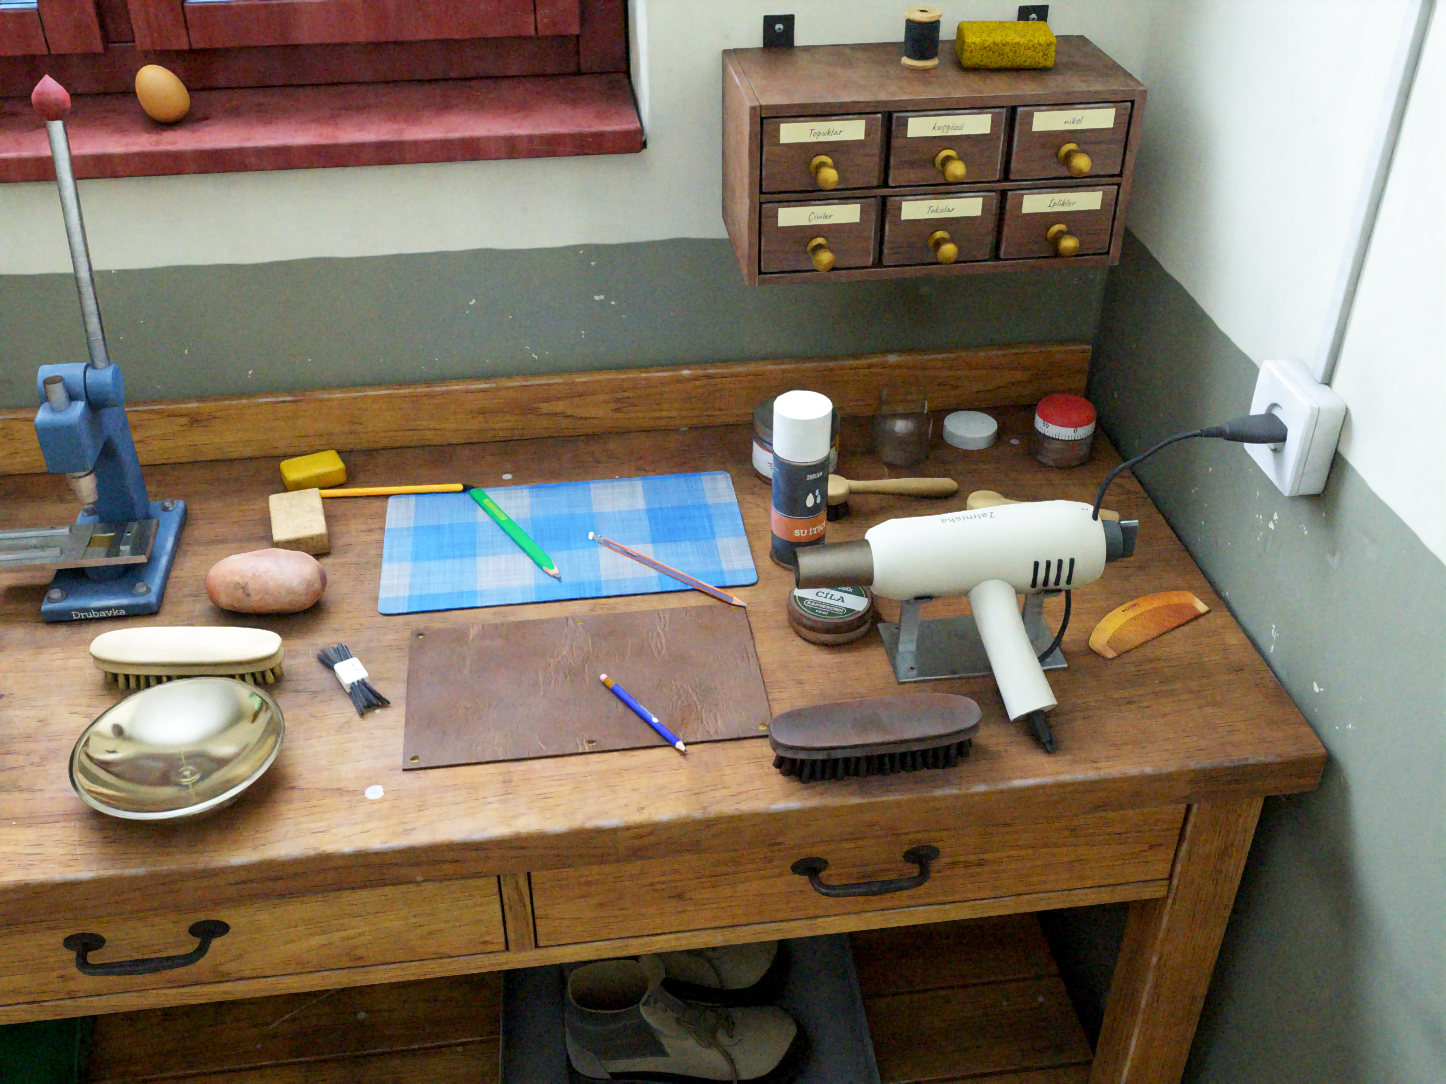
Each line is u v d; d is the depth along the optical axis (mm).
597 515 1436
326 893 1150
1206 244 1331
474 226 1450
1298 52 1149
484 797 1117
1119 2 1409
